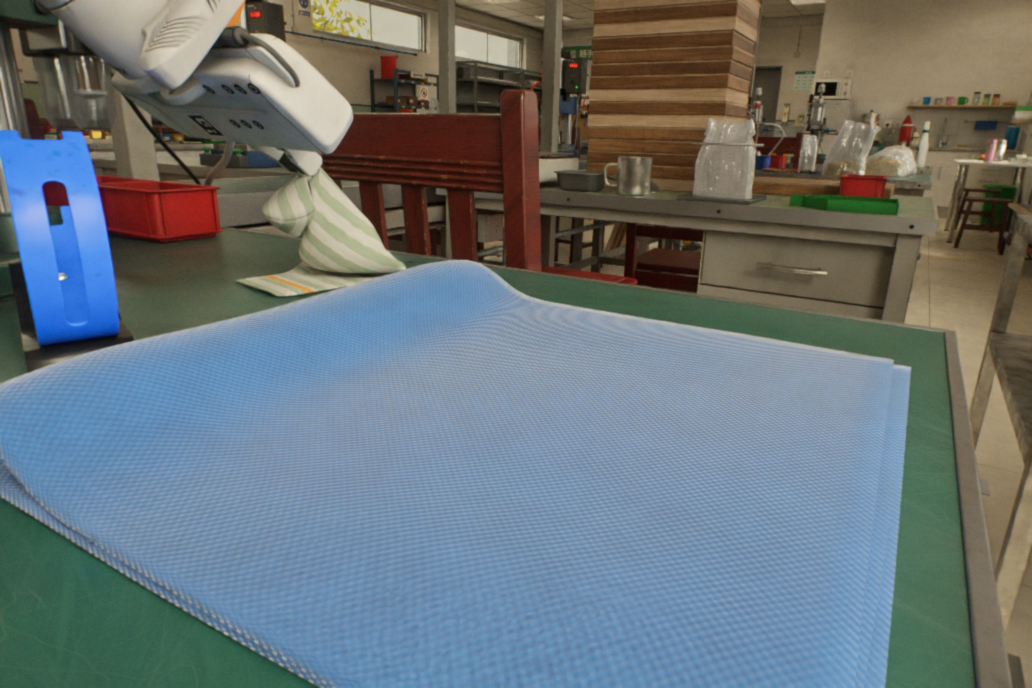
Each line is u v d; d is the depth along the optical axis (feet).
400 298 1.384
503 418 0.979
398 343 1.271
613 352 1.289
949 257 17.619
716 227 4.656
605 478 0.816
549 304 1.612
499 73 39.531
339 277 1.936
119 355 0.942
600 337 1.371
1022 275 15.424
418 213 3.016
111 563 0.659
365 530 0.695
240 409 0.951
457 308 1.474
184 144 15.199
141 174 3.564
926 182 7.971
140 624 0.584
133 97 1.623
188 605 0.603
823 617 0.578
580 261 12.131
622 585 0.613
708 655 0.531
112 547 0.668
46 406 0.827
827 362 1.250
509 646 0.542
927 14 26.812
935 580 0.671
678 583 0.616
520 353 1.275
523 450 0.883
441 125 2.753
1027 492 2.977
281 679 0.530
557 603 0.589
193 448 0.848
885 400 1.072
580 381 1.135
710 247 4.817
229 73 1.298
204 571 0.632
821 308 4.529
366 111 30.890
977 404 5.017
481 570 0.635
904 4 27.118
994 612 0.623
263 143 1.556
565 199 5.114
